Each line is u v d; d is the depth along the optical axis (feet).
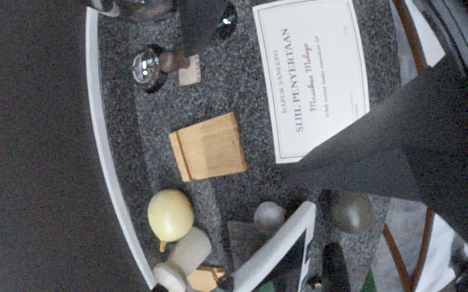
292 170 0.248
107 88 0.873
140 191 1.142
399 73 0.570
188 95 0.957
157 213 0.923
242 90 0.858
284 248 0.560
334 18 0.616
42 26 0.407
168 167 1.141
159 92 1.013
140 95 1.068
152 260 1.180
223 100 0.902
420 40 0.479
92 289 0.694
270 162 0.910
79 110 0.744
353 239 0.861
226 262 1.218
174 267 0.883
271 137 0.874
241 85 0.852
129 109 1.053
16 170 0.373
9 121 0.327
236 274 0.469
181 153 1.003
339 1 0.580
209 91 0.912
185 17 0.222
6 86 0.281
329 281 0.687
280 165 0.897
